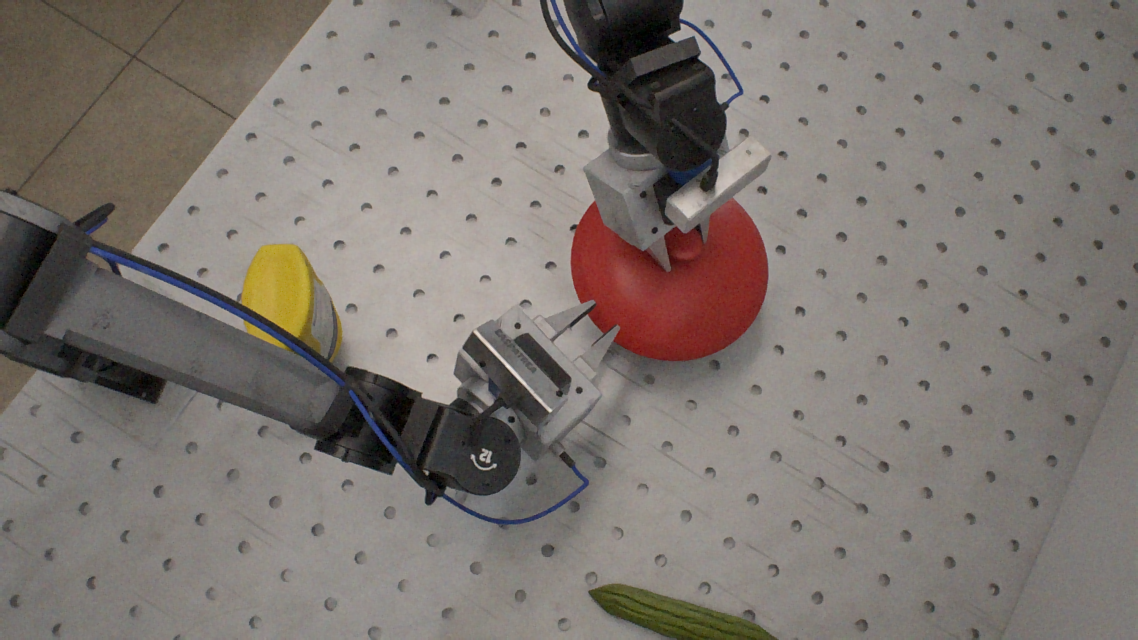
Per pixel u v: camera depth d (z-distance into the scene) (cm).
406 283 91.5
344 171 94.2
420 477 63.7
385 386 66.5
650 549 86.2
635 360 90.8
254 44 186.0
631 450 88.5
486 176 95.0
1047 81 102.1
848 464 89.4
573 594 84.7
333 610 83.1
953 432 90.9
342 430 64.1
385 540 84.9
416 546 85.0
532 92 97.8
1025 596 86.1
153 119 180.4
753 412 90.2
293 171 93.8
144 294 52.8
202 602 82.5
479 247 92.9
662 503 87.4
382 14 99.2
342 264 91.6
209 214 92.1
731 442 89.3
